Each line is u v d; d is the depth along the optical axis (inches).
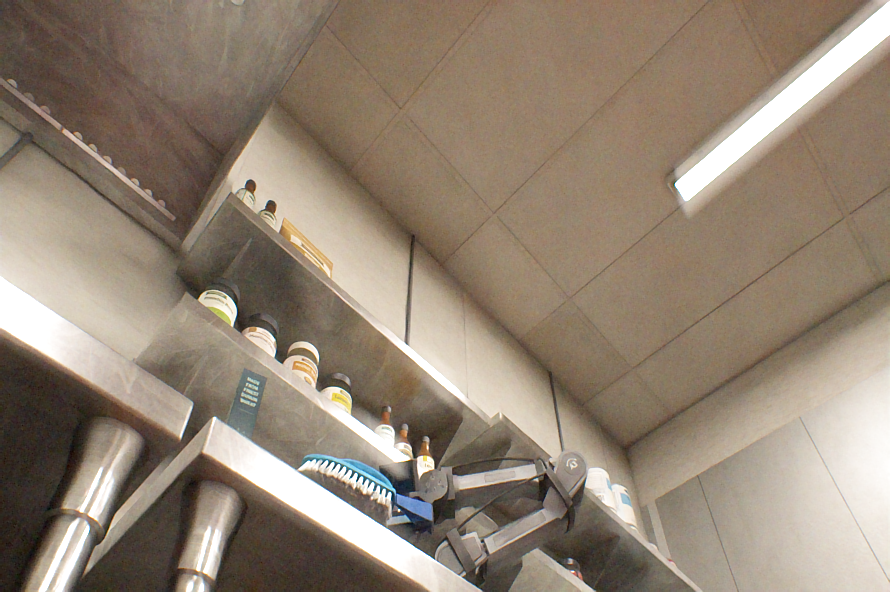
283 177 84.27
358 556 24.40
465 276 111.64
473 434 74.06
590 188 101.16
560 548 90.79
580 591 69.40
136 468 20.04
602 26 86.22
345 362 67.23
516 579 67.88
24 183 52.46
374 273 90.78
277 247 58.53
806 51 88.10
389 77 90.61
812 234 106.06
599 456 125.15
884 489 96.25
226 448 21.63
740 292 113.22
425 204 103.02
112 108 62.73
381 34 87.05
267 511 22.65
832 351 113.10
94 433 19.33
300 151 91.26
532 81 90.85
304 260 60.23
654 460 131.73
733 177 99.79
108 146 59.77
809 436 108.73
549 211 103.76
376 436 55.67
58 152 55.79
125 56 66.80
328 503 24.11
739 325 118.15
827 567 96.99
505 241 107.24
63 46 61.67
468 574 36.98
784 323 117.81
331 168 96.16
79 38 64.01
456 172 99.39
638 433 136.58
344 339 65.28
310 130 95.50
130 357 52.18
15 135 54.12
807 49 87.94
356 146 97.00
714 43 87.49
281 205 80.65
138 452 20.05
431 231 106.09
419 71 90.08
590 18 85.61
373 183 100.77
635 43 87.54
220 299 51.18
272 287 61.31
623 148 96.99
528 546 39.50
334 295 61.86
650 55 88.50
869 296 112.83
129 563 24.79
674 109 93.20
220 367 49.15
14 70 55.53
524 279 111.98
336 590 25.96
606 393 129.11
